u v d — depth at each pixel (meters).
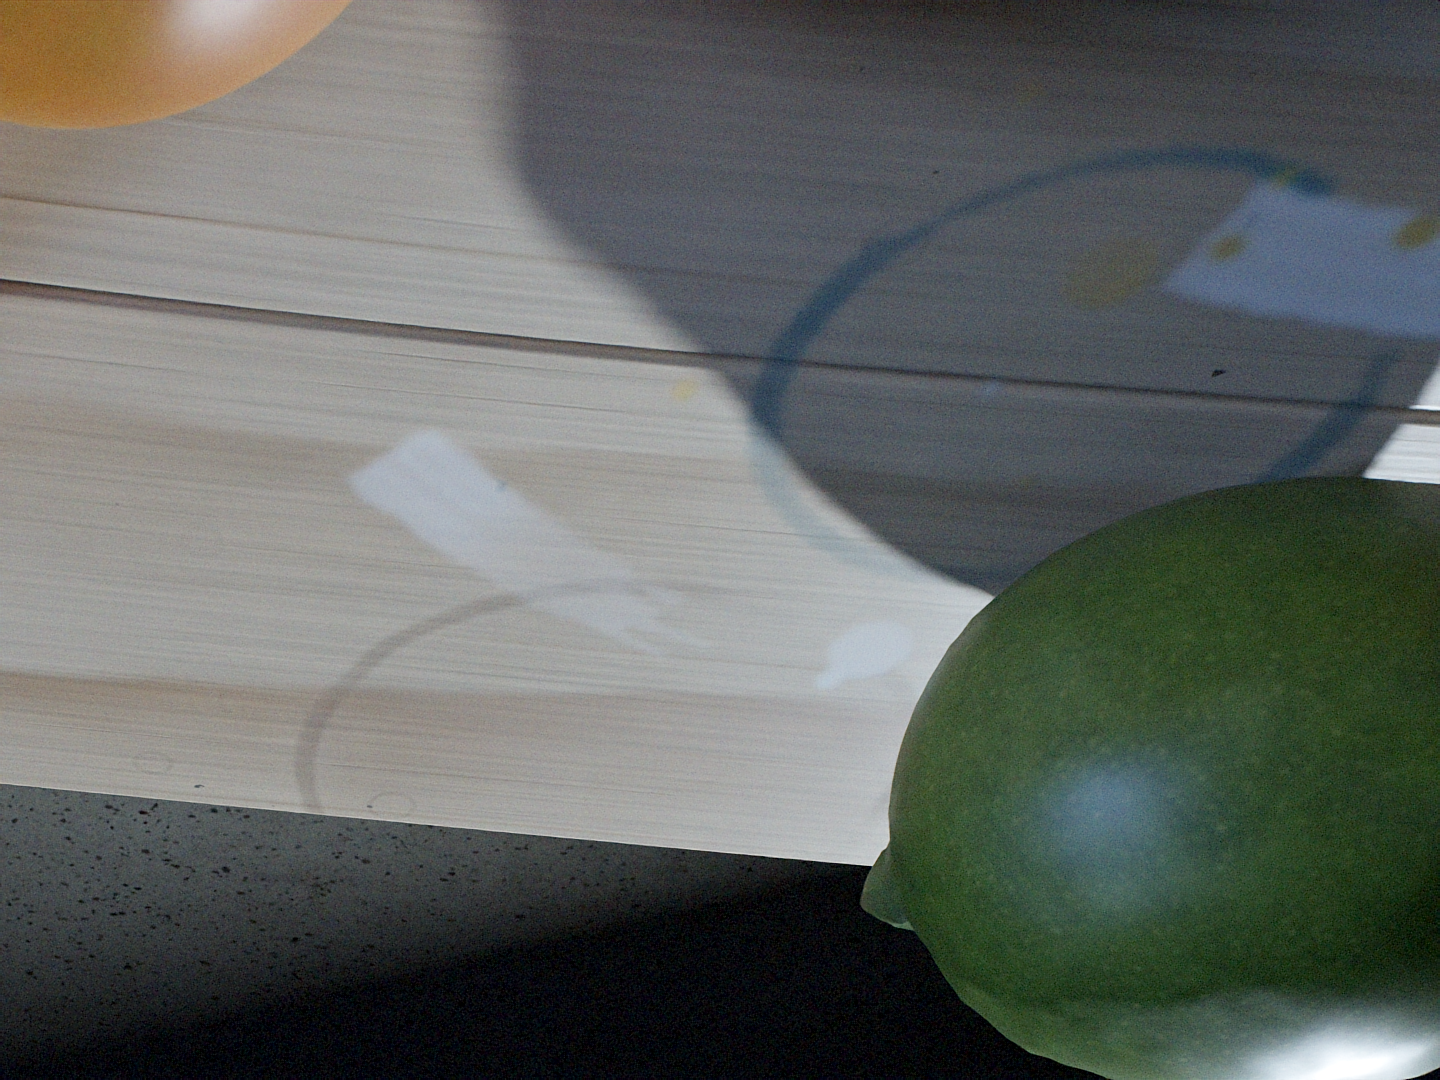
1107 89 0.179
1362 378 0.206
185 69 0.123
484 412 0.213
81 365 0.211
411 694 0.256
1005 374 0.206
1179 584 0.193
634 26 0.175
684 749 0.263
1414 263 0.193
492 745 0.265
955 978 0.216
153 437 0.219
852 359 0.205
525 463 0.219
